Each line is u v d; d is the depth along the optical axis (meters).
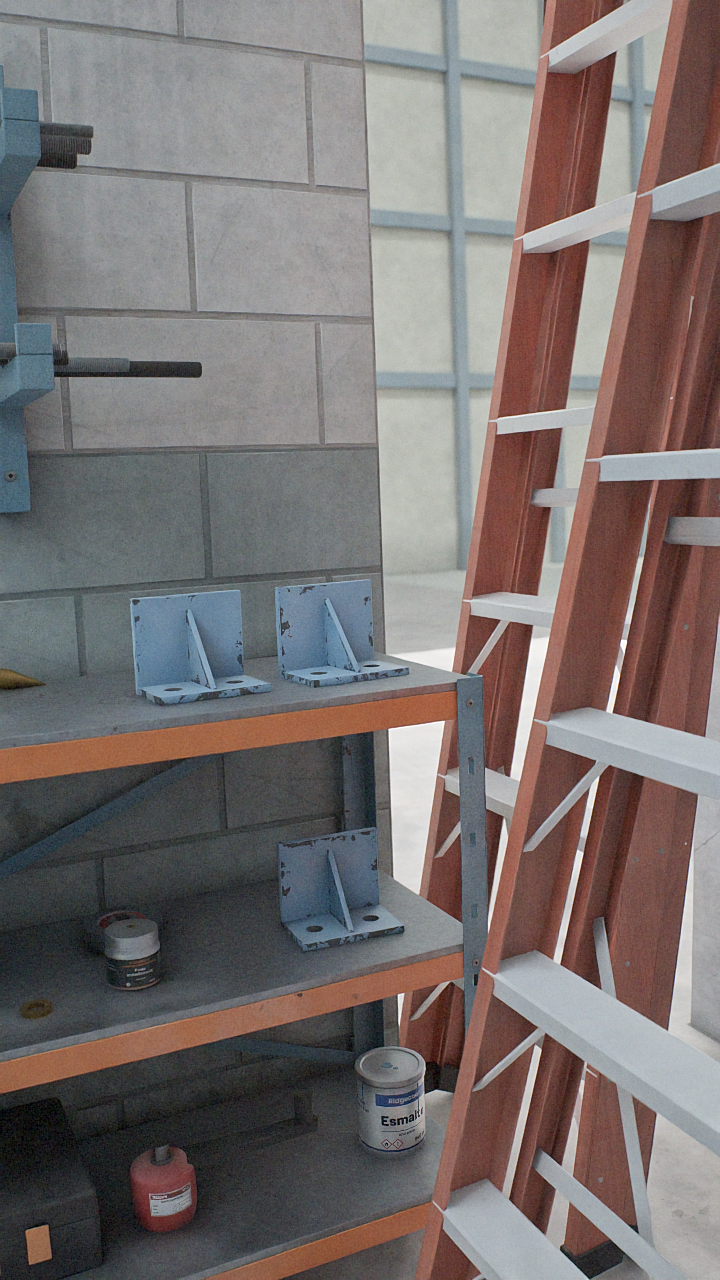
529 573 1.954
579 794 1.190
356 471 1.761
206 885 1.724
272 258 1.660
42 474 1.547
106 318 1.562
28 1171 1.393
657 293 1.222
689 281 1.211
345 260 1.713
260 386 1.675
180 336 1.612
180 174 1.588
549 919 1.283
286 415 1.698
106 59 1.520
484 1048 1.279
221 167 1.610
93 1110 1.681
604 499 1.233
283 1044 1.791
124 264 1.565
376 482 1.778
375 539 1.788
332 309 1.712
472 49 13.861
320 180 1.680
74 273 1.536
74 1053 1.249
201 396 1.636
